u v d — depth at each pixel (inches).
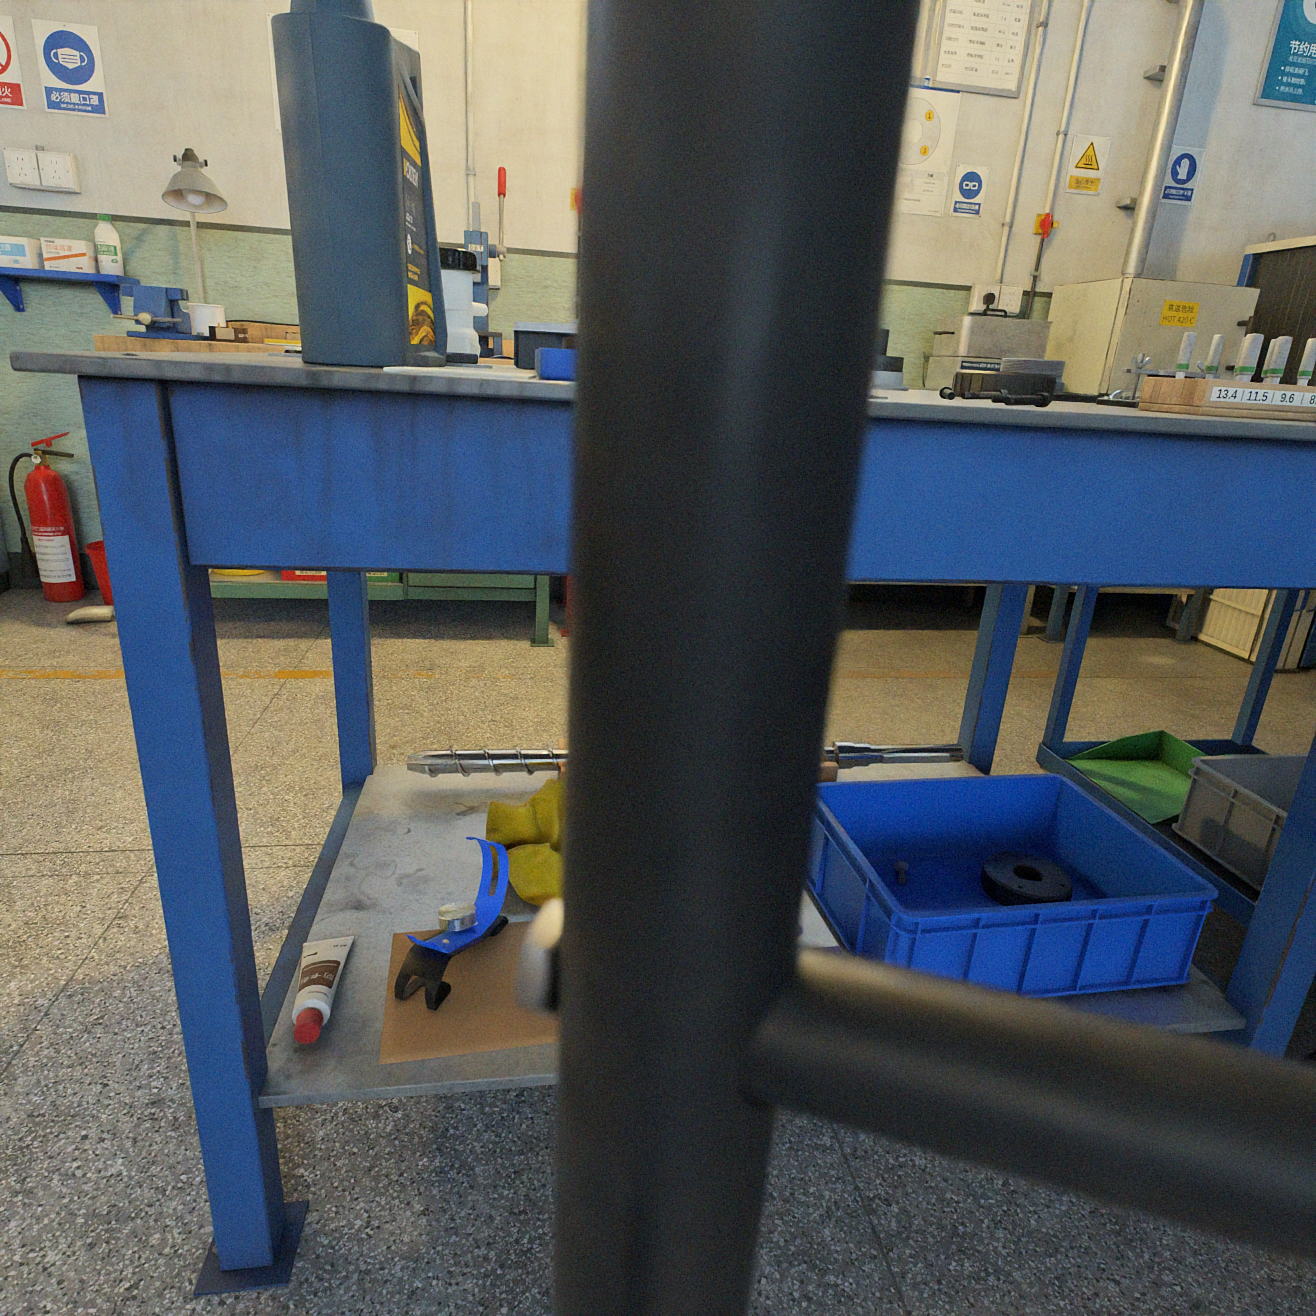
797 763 3.29
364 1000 35.17
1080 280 122.05
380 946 38.39
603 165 2.69
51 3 93.86
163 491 22.63
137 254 102.98
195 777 25.41
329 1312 31.10
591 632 3.19
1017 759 80.66
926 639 116.16
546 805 45.19
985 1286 33.41
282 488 23.44
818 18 2.38
